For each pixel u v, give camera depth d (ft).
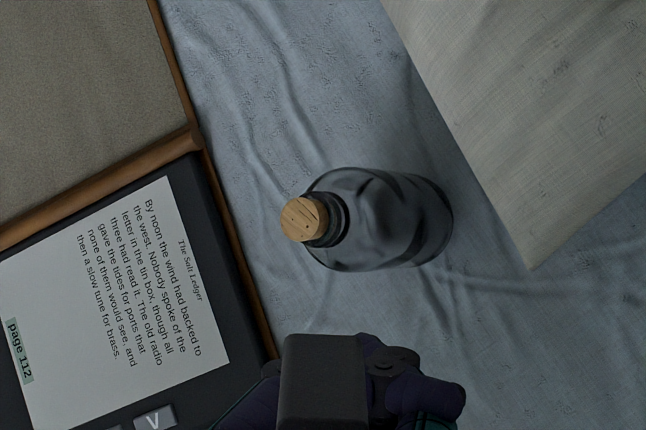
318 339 0.629
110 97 1.727
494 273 1.443
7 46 1.829
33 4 1.803
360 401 0.563
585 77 1.107
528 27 1.112
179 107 1.665
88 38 1.749
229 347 1.590
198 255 1.617
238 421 0.717
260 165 1.612
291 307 1.586
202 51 1.661
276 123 1.599
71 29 1.765
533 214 1.192
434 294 1.483
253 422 0.722
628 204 1.363
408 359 0.872
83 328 1.717
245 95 1.624
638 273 1.357
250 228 1.619
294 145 1.585
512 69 1.134
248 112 1.622
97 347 1.703
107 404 1.693
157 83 1.684
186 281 1.626
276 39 1.600
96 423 1.704
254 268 1.616
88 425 1.711
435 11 1.169
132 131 1.706
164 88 1.678
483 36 1.139
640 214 1.356
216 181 1.635
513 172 1.179
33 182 1.800
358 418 0.545
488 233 1.448
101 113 1.735
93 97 1.743
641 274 1.355
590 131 1.127
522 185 1.180
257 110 1.614
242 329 1.580
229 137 1.638
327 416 0.546
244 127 1.625
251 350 1.573
